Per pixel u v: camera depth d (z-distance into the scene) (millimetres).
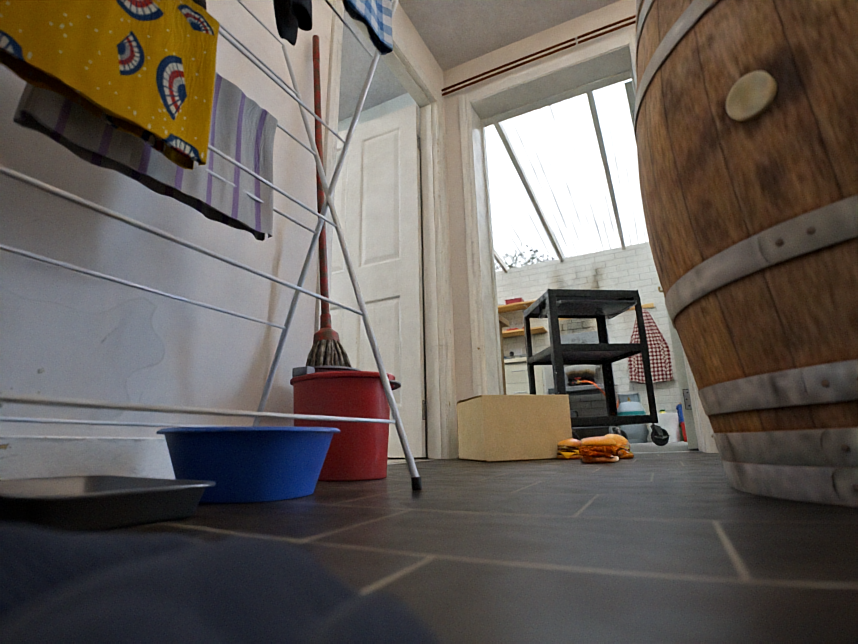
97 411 798
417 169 2483
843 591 213
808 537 327
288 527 453
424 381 2351
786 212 475
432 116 2571
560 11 2385
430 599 238
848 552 279
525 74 2475
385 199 2528
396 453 2129
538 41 2504
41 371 727
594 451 1369
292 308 1019
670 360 4478
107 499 424
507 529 420
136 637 97
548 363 3443
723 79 544
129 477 620
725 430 616
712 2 568
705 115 568
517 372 4642
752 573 254
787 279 480
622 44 2246
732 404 576
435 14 2394
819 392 455
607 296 3027
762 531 358
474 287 2326
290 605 149
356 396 1034
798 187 463
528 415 1752
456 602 232
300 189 1405
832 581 229
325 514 534
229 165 833
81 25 535
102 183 861
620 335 4812
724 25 550
